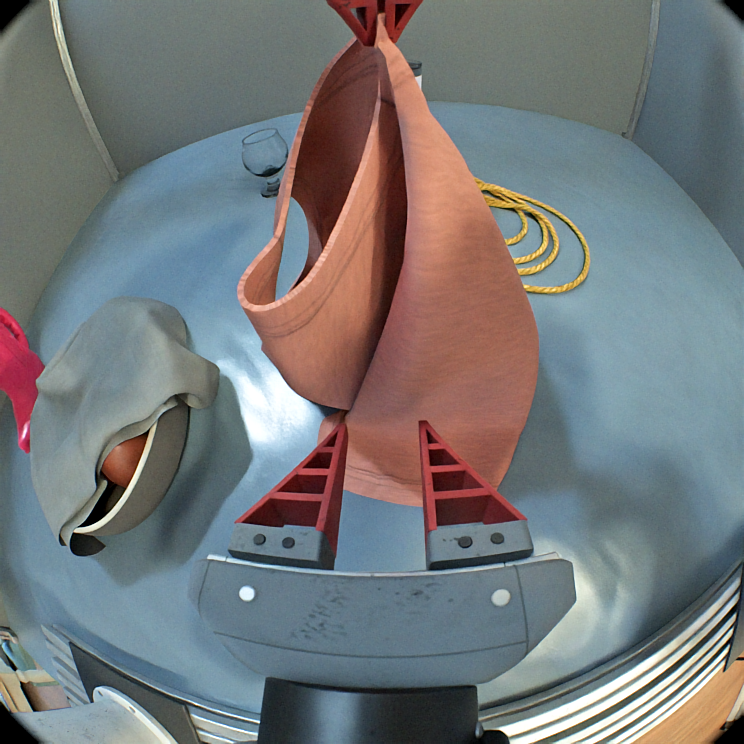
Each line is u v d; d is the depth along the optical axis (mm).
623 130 624
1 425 286
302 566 96
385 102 84
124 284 388
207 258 387
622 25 255
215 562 87
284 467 259
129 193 565
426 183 95
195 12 286
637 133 589
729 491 189
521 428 252
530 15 353
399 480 244
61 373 227
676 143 443
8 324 254
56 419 225
